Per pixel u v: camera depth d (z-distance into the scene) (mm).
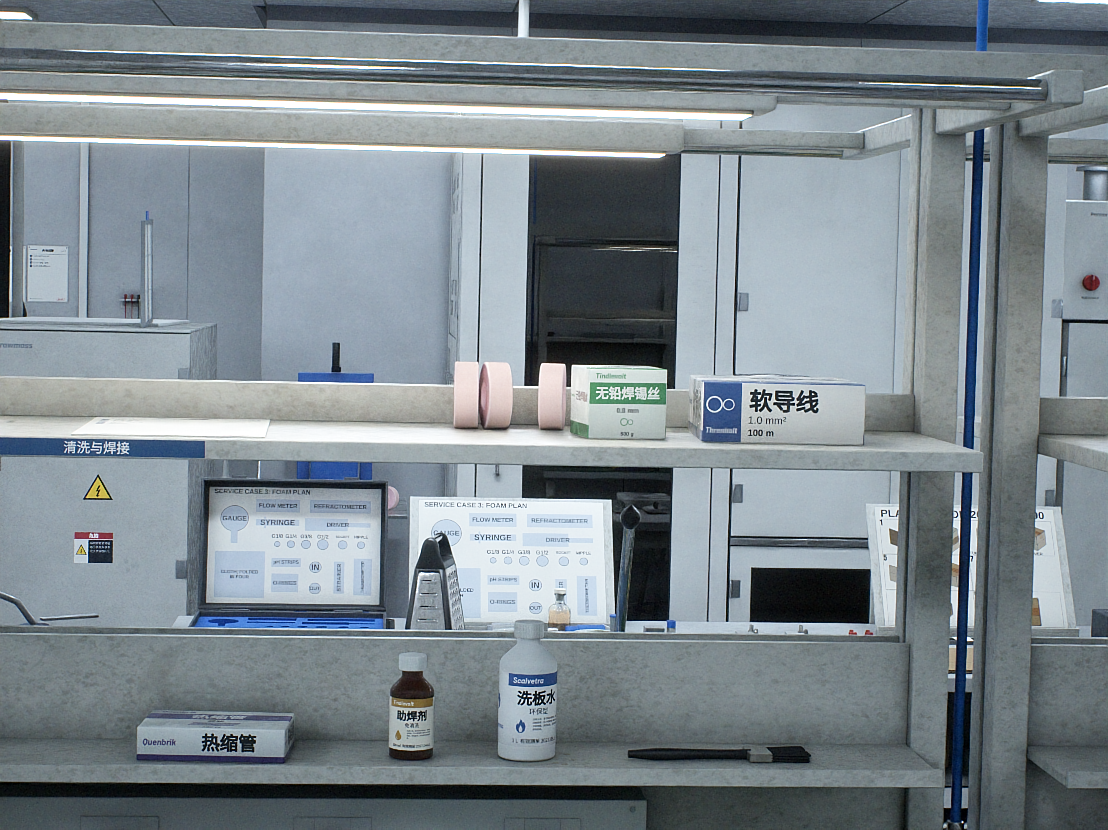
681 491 6149
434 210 7261
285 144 2640
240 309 8524
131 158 8460
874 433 2359
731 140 2692
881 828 2410
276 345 7250
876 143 2636
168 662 2343
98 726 2341
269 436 2111
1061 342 6580
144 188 8471
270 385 2348
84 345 6070
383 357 7278
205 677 2347
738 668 2388
